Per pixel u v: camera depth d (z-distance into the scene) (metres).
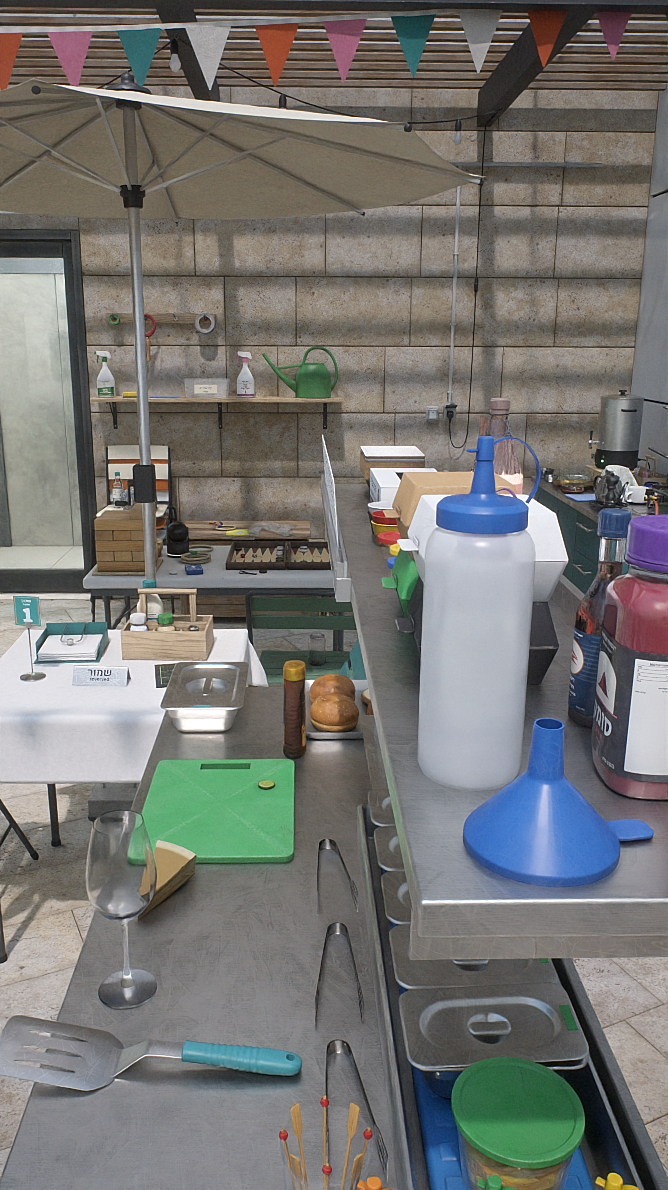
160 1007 1.085
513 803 0.554
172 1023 1.060
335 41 3.328
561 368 5.662
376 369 5.641
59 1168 0.875
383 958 1.071
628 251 5.484
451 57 4.626
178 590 2.742
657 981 2.467
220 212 3.799
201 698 1.852
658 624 0.591
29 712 2.323
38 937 2.636
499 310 5.560
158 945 1.196
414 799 0.627
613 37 3.358
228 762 1.681
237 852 1.389
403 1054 1.003
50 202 3.624
